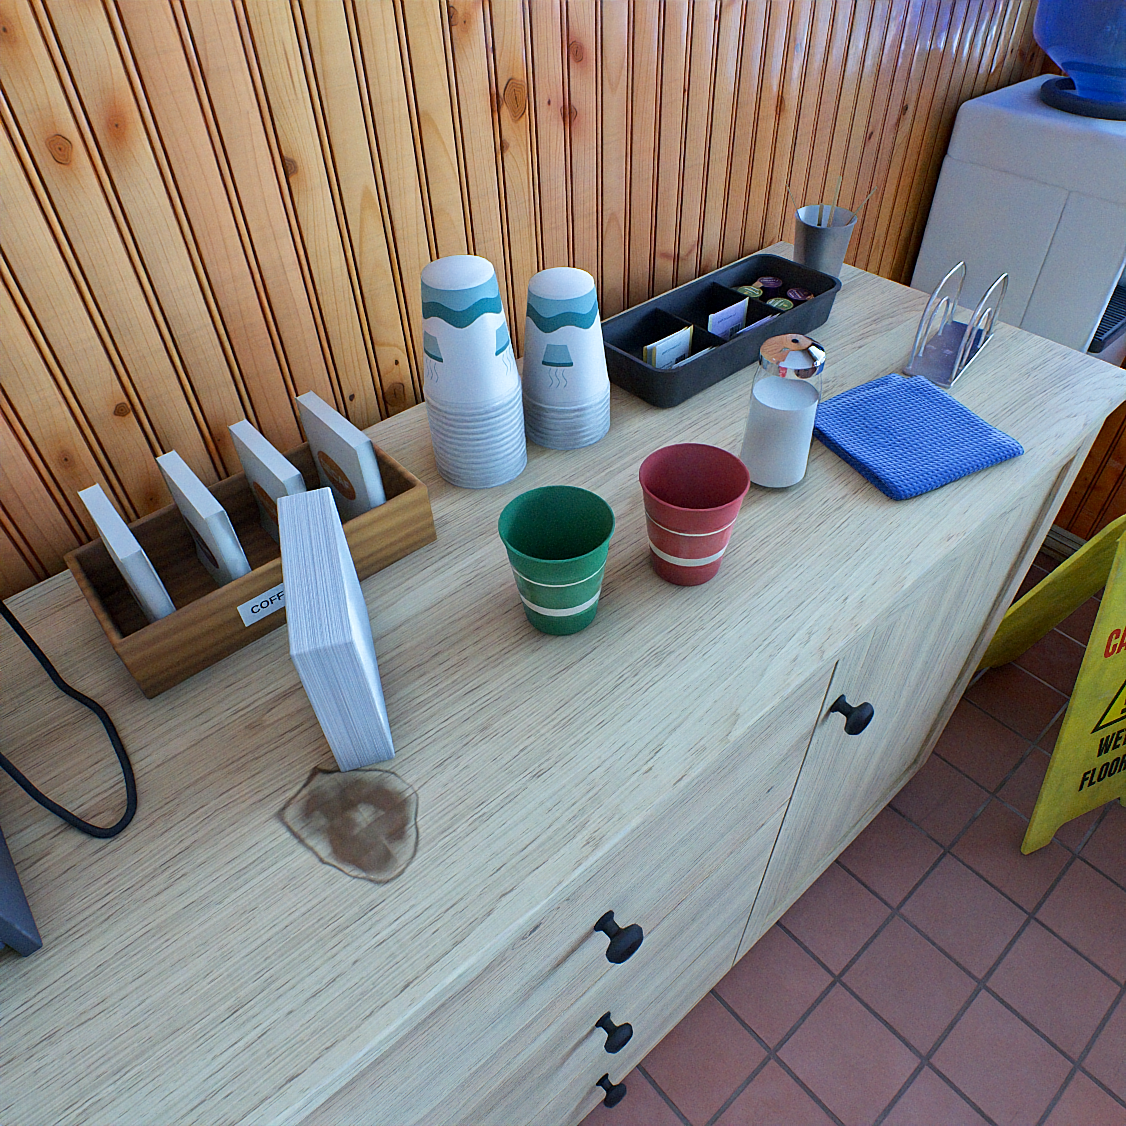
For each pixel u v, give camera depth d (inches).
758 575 25.39
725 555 26.09
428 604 24.99
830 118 42.54
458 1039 20.79
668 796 20.02
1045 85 47.06
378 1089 18.93
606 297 38.52
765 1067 44.42
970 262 52.06
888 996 46.82
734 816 27.29
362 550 25.09
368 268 29.35
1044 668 63.84
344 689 18.53
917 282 55.67
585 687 22.47
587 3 29.35
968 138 48.28
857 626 23.71
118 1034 16.28
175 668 22.63
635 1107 43.27
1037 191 46.74
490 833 19.40
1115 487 65.92
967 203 50.31
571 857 18.89
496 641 23.80
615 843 19.21
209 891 18.52
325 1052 15.99
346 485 25.58
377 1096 19.14
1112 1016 45.23
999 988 46.78
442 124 28.21
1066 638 65.98
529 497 23.14
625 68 32.09
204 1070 15.77
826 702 27.41
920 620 31.90
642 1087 43.97
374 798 20.14
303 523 20.42
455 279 24.39
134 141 22.21
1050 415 31.21
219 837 19.52
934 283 54.73
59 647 24.20
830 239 36.88
